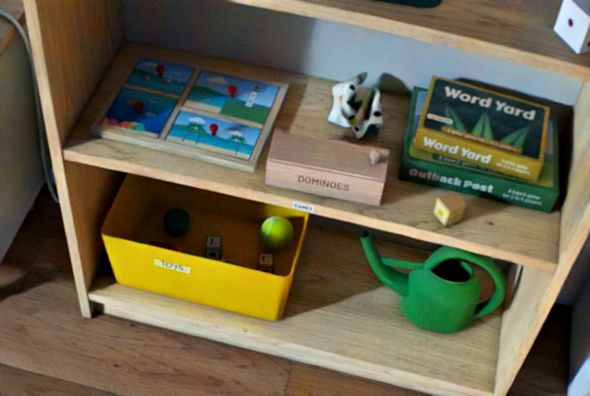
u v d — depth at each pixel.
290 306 1.638
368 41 1.368
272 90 1.408
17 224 1.671
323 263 1.698
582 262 1.651
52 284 1.738
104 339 1.670
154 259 1.539
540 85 1.342
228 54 1.464
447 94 1.317
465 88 1.328
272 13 1.372
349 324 1.621
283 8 1.021
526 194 1.282
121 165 1.324
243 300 1.578
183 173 1.310
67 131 1.333
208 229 1.730
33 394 1.596
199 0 1.386
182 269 1.541
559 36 1.000
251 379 1.635
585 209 1.142
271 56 1.444
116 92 1.391
